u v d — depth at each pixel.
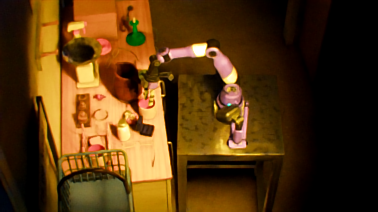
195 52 2.545
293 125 3.944
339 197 3.605
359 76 4.171
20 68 1.980
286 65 4.274
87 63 2.861
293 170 3.727
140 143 2.796
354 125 3.944
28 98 2.078
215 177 3.696
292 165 3.750
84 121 2.836
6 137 1.666
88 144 2.791
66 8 3.368
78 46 2.947
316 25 3.901
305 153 3.807
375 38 3.919
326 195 3.615
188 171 3.723
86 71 2.927
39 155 1.988
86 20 3.058
